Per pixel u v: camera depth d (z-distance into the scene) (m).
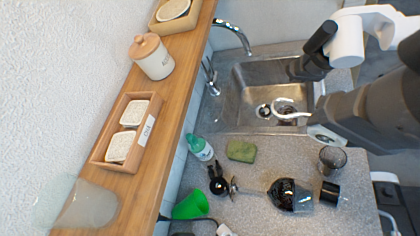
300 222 0.583
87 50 0.448
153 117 0.411
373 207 0.547
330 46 0.472
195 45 0.510
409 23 0.417
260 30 0.945
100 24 0.479
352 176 0.598
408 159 1.313
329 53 0.476
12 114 0.330
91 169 0.413
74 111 0.419
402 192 1.108
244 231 0.618
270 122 0.962
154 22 0.587
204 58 0.993
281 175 0.665
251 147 0.715
